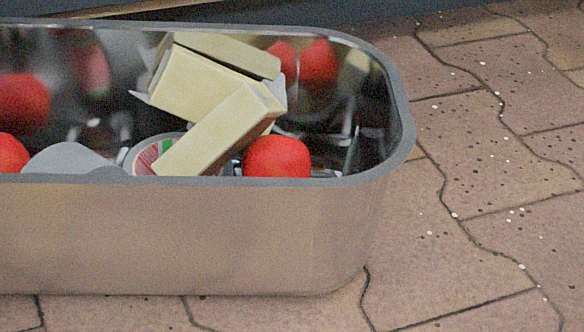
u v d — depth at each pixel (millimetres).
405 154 619
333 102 785
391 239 765
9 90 763
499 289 725
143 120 794
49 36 734
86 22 736
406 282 723
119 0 844
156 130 802
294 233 631
